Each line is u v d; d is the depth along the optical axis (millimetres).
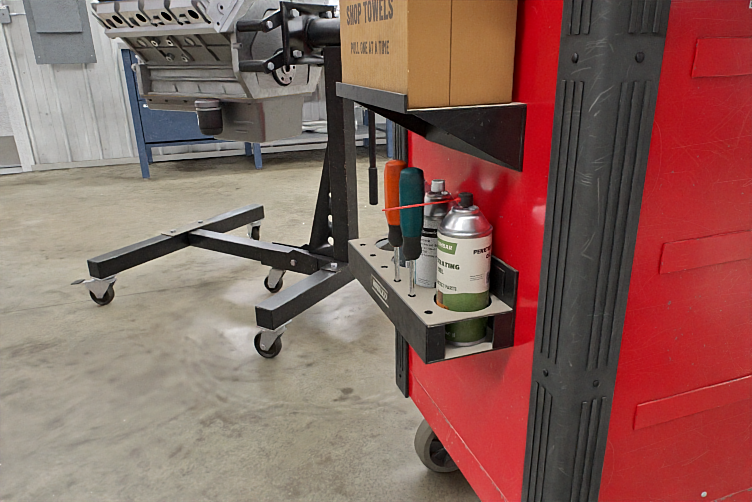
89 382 1551
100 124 4462
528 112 611
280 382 1531
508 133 615
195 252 2537
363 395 1466
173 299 2060
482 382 806
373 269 825
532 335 663
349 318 1885
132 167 4450
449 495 1134
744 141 577
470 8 565
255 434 1326
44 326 1877
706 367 675
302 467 1218
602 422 631
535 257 635
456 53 576
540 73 581
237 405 1436
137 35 1736
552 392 624
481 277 677
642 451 688
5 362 1662
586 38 499
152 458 1255
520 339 690
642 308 607
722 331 664
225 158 4738
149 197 3517
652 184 555
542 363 636
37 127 4328
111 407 1439
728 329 666
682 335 643
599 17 480
